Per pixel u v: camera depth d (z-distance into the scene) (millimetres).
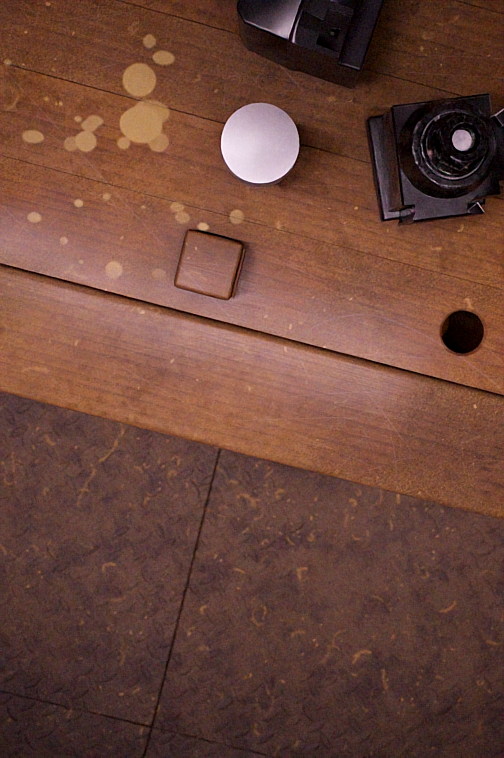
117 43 422
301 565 1343
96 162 426
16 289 429
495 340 437
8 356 431
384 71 426
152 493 1329
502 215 432
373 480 440
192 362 434
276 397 436
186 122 425
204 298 432
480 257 434
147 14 421
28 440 1319
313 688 1358
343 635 1353
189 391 435
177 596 1342
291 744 1363
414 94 427
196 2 421
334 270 432
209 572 1340
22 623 1339
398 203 389
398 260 433
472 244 433
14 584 1334
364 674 1358
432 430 439
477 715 1368
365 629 1353
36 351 431
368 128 420
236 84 425
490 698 1366
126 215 428
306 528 1339
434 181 365
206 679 1352
